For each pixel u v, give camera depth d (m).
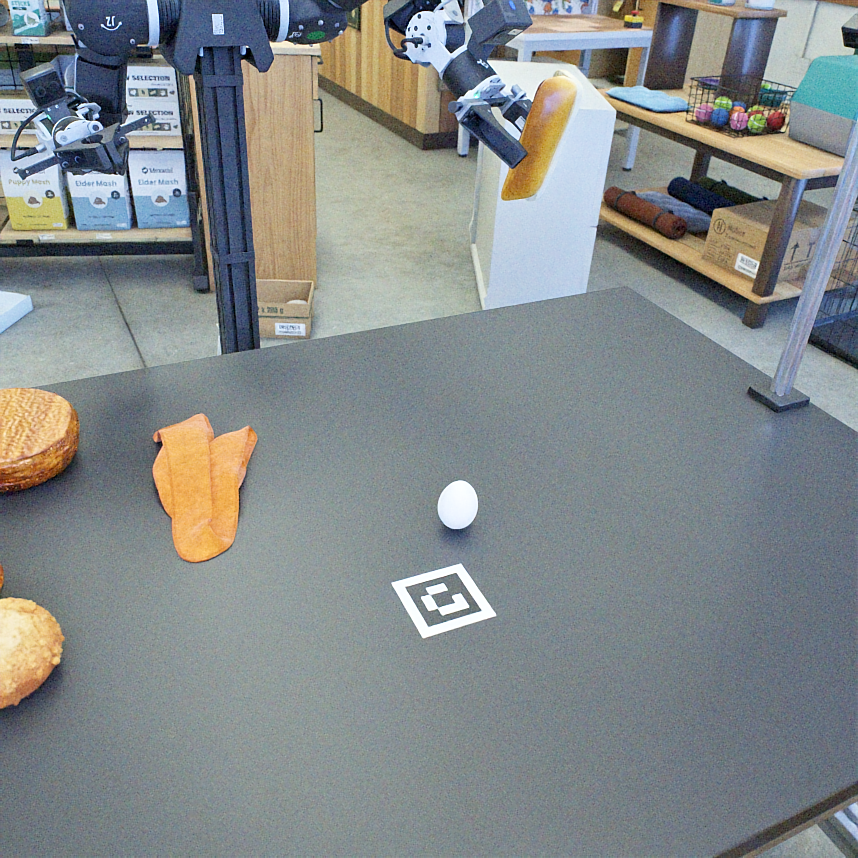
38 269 3.240
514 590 0.840
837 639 0.806
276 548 0.874
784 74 5.371
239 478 0.942
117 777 0.647
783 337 3.069
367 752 0.677
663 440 1.082
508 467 1.015
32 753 0.661
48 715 0.691
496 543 0.898
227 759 0.665
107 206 2.953
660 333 1.342
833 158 2.902
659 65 3.681
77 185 2.903
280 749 0.675
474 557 0.877
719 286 3.437
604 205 3.827
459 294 3.242
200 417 1.043
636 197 3.660
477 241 3.538
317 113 5.531
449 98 4.816
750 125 3.106
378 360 1.222
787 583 0.868
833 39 5.016
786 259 3.121
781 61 5.371
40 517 0.896
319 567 0.853
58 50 2.916
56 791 0.635
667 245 3.437
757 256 3.101
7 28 2.714
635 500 0.973
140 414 1.071
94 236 2.983
